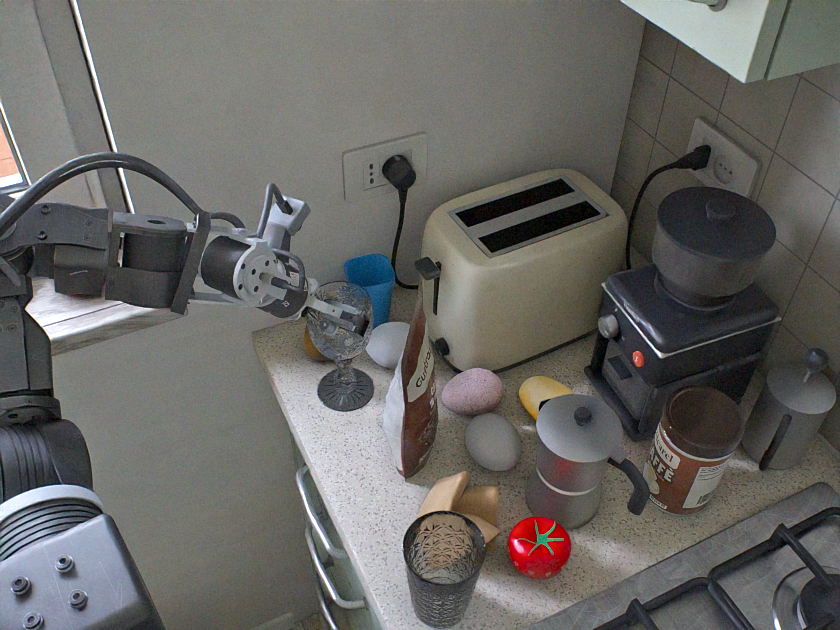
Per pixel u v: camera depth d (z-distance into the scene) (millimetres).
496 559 908
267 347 1134
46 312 1007
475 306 1004
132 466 1227
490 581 889
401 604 868
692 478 896
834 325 958
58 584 531
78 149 988
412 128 1049
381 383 1090
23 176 1009
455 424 1043
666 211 895
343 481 979
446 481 957
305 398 1070
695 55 1036
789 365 967
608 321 974
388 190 1086
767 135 966
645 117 1167
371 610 1119
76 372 1062
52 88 921
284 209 828
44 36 899
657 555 913
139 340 1075
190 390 1177
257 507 1438
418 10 941
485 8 979
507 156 1155
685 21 586
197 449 1267
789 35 538
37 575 535
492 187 1089
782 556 906
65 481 626
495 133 1117
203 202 981
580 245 1014
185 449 1255
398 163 1045
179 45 843
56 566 535
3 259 665
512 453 954
